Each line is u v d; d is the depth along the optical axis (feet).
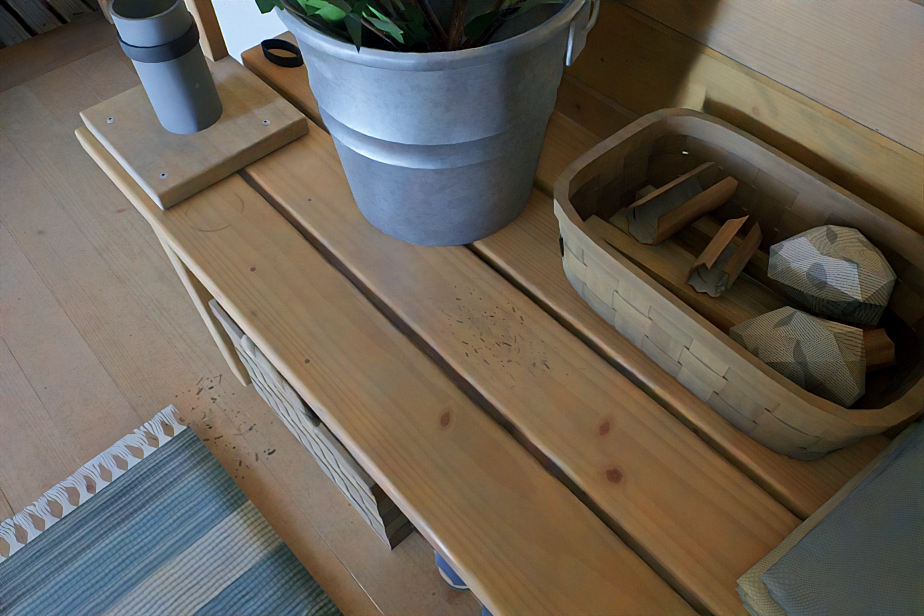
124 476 3.084
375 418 1.614
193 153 2.077
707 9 1.745
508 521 1.465
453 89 1.438
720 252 1.619
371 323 1.776
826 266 1.525
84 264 3.853
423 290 1.837
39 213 4.094
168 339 3.544
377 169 1.700
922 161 1.560
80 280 3.785
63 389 3.378
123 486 3.056
